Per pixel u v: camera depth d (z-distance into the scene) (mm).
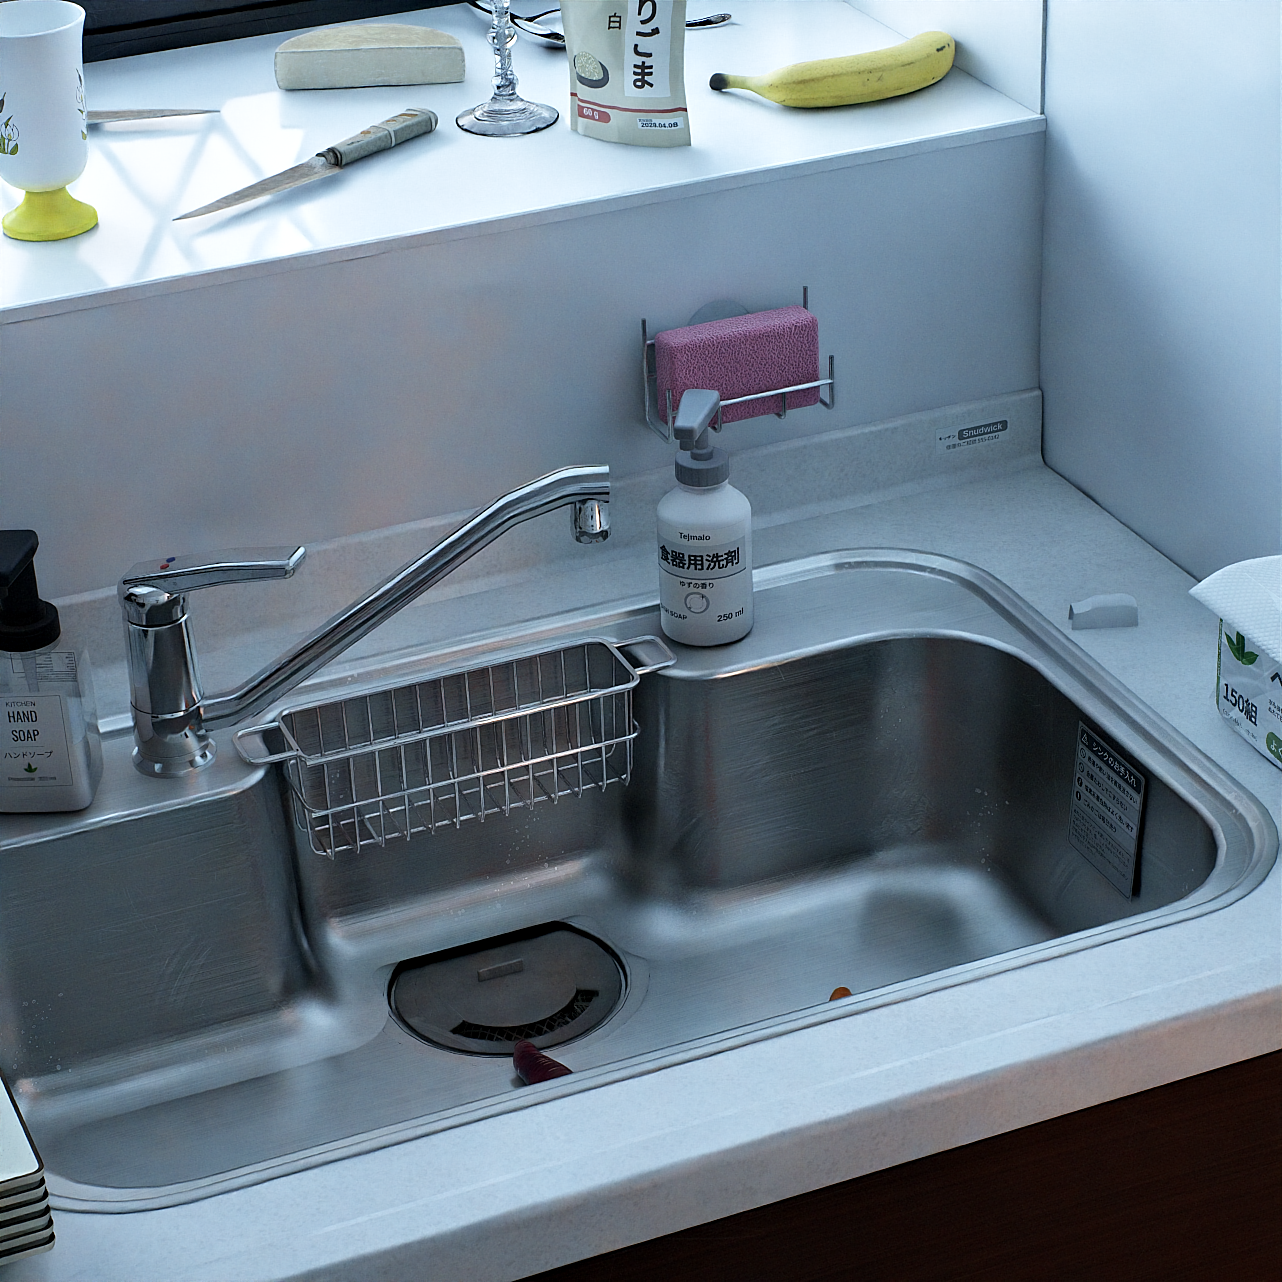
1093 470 2178
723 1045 1627
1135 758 1893
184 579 1853
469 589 2100
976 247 2154
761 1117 1572
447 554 1874
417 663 2026
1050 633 2013
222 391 1979
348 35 2264
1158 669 1967
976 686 2044
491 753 2059
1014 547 2126
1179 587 2064
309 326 1983
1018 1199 1661
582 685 2065
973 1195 1646
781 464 2159
